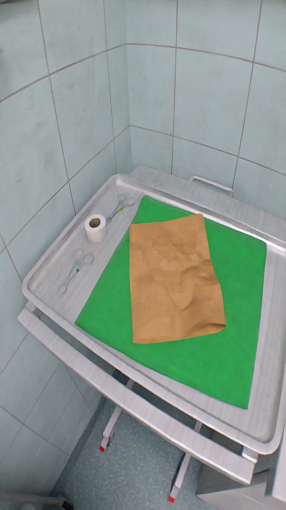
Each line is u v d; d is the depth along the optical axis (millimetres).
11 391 530
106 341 369
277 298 405
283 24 382
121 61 585
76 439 981
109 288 422
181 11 469
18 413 571
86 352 865
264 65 448
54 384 712
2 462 541
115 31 524
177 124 644
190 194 591
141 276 435
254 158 580
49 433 749
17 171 408
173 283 424
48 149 462
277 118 495
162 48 542
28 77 364
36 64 369
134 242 471
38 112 410
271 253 468
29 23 326
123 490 959
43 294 423
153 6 490
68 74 444
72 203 584
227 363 338
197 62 522
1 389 495
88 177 614
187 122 625
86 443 1082
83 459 1036
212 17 446
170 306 392
